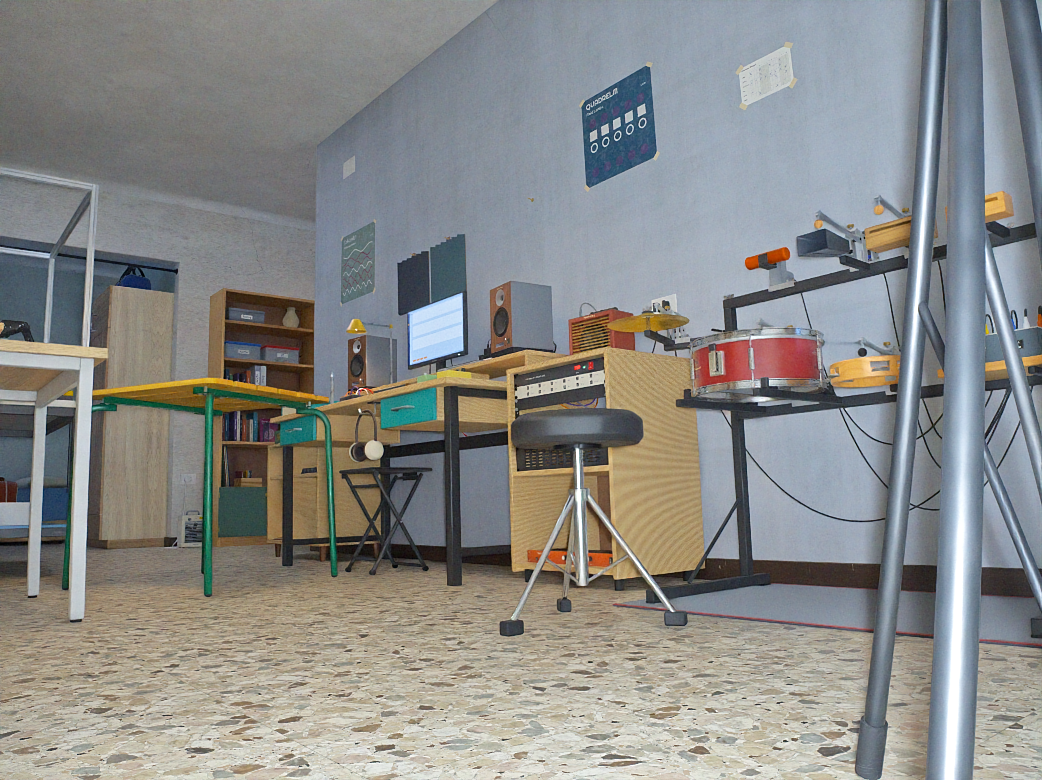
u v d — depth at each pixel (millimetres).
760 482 2669
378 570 3595
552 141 3632
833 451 2473
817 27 2610
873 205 2423
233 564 4151
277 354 6544
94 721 1100
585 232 3421
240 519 6107
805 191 2611
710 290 2887
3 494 6659
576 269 3449
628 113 3268
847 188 2494
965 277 429
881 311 2383
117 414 6101
